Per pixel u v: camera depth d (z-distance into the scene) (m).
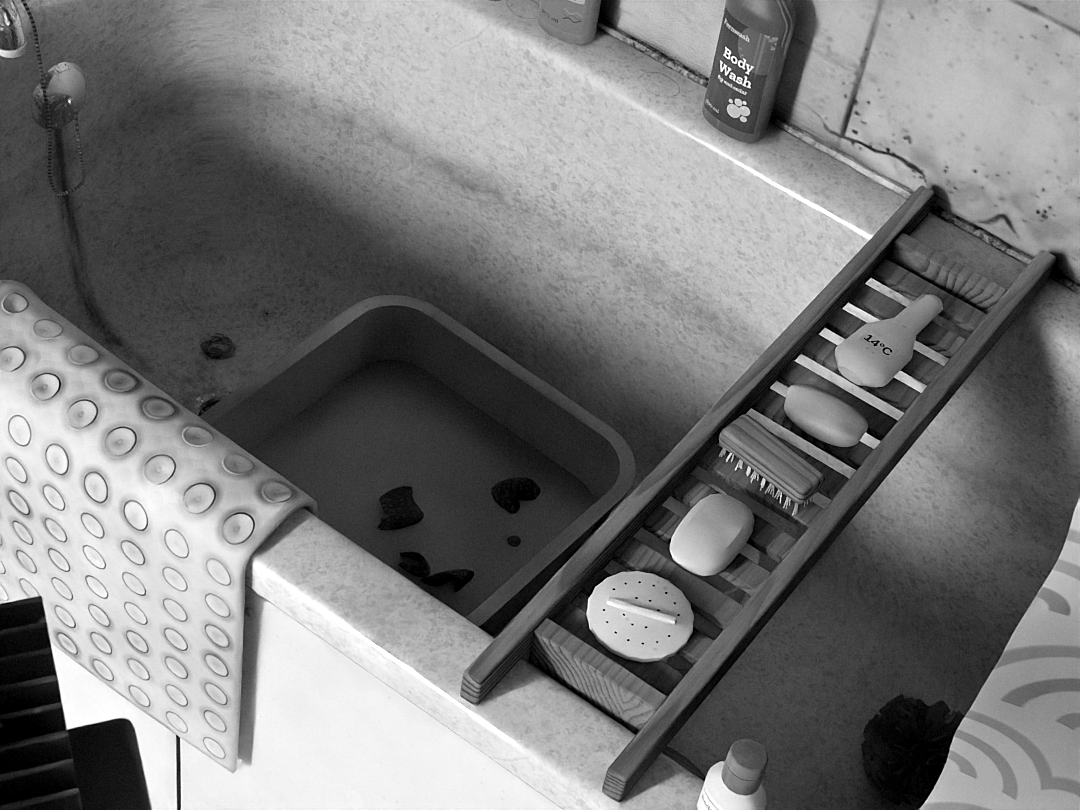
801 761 1.901
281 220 2.198
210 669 1.601
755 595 1.485
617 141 1.929
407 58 2.016
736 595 1.874
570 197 1.999
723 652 1.447
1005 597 1.924
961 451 1.875
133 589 1.586
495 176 2.041
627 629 1.462
